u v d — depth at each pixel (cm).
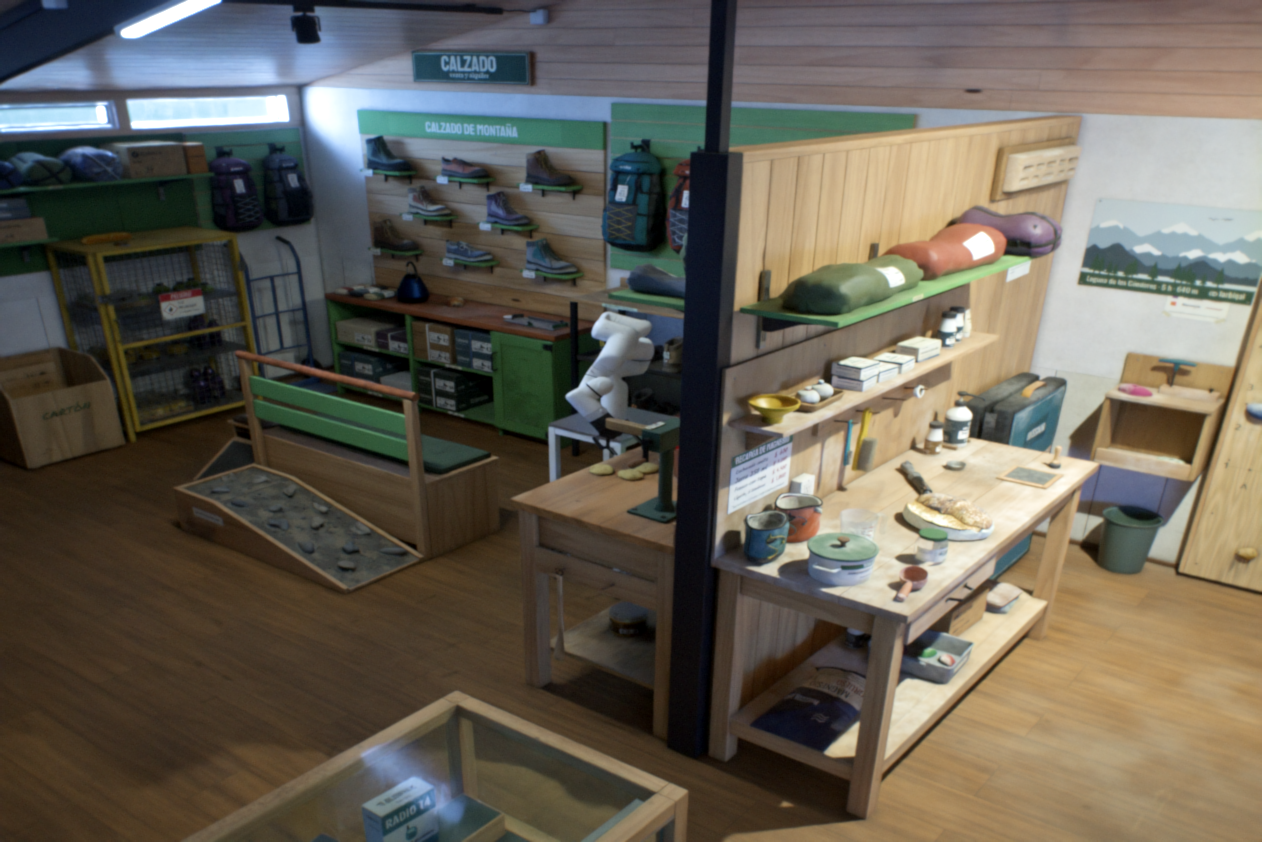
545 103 556.9
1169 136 401.1
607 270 576.0
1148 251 420.2
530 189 563.7
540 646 364.2
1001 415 398.9
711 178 252.4
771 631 348.3
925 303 354.8
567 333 568.7
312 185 684.5
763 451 301.9
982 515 312.9
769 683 360.3
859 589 284.1
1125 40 397.2
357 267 690.3
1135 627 414.4
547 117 559.6
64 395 559.8
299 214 662.2
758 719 323.2
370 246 675.6
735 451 290.5
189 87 602.5
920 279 301.4
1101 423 437.1
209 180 630.0
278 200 651.8
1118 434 453.3
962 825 307.3
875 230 314.6
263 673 379.6
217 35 483.7
